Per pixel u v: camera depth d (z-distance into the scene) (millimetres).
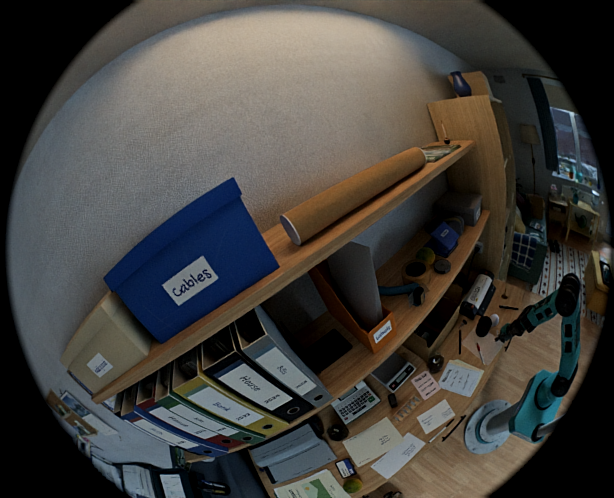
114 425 328
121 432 348
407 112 685
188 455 290
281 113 478
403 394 663
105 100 199
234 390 287
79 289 289
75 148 191
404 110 675
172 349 252
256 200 519
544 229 1070
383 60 560
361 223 361
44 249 172
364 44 500
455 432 685
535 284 1051
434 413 503
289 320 662
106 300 209
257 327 406
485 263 914
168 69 276
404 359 786
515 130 1317
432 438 402
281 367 311
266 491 380
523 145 1324
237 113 426
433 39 633
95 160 256
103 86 166
